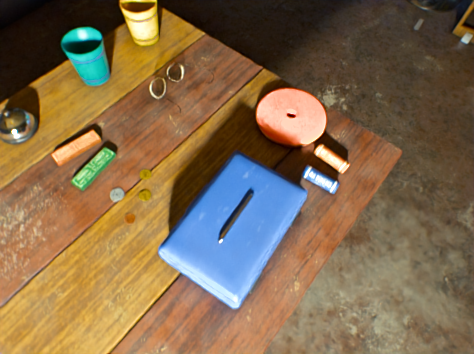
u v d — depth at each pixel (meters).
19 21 2.103
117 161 0.773
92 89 0.871
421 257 1.479
